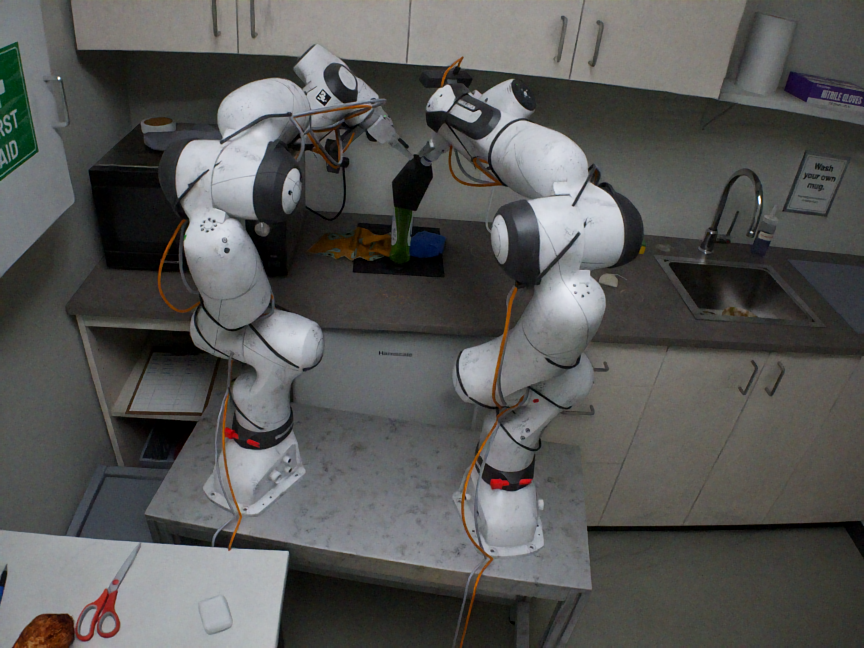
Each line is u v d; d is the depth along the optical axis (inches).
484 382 41.92
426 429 58.12
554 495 52.95
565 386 42.97
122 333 70.86
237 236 35.83
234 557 45.55
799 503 82.34
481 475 44.37
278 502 49.65
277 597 43.29
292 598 74.12
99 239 66.30
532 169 34.46
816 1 66.55
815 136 76.30
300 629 70.94
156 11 53.91
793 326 68.11
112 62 65.18
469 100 41.32
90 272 63.75
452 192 79.56
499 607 75.78
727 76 71.79
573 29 56.58
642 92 72.82
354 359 65.59
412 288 66.78
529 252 32.70
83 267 62.87
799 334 66.83
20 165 40.33
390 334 63.96
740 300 81.78
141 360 75.96
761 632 74.84
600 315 34.42
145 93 70.40
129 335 73.05
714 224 79.05
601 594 78.34
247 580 44.12
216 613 40.68
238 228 36.09
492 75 71.25
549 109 73.78
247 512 48.11
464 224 80.74
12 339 50.01
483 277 70.08
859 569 83.56
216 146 35.07
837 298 74.62
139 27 54.60
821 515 84.38
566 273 34.02
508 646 71.61
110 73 65.01
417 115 73.67
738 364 67.13
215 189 34.75
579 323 34.04
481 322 62.75
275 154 34.98
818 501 82.40
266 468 48.63
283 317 44.00
